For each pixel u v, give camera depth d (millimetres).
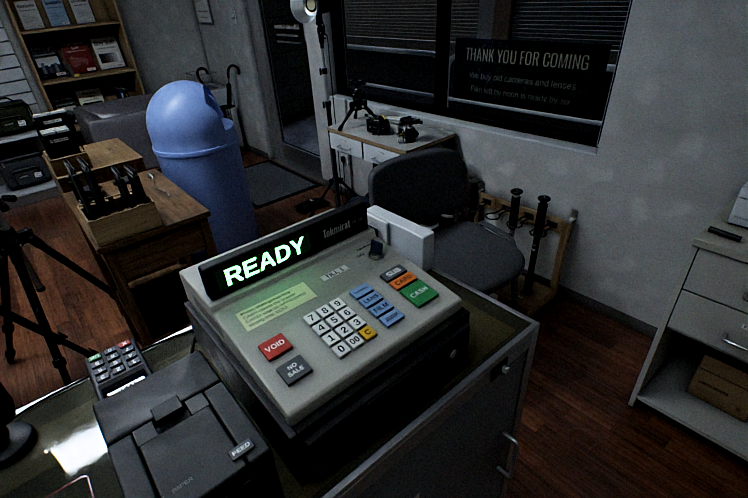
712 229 1287
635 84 1642
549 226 2102
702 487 1408
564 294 2245
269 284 662
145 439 485
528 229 2262
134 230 1429
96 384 669
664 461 1491
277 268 673
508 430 905
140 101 3785
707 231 1302
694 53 1471
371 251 728
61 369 1784
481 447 837
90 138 3230
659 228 1772
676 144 1614
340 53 3048
